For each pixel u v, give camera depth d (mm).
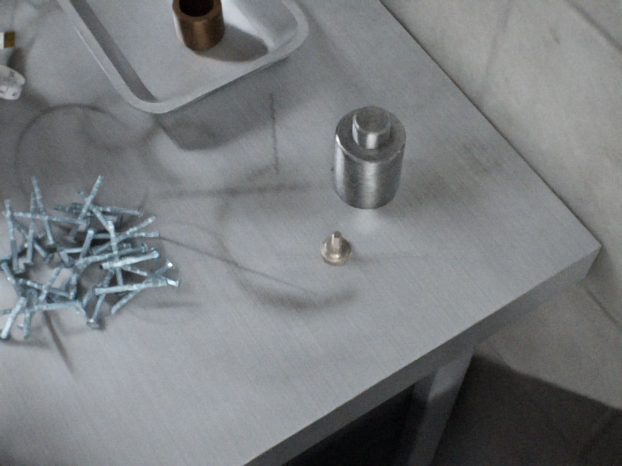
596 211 590
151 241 601
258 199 617
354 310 576
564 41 535
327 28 692
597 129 548
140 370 556
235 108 655
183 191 620
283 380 553
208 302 579
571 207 614
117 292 576
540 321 733
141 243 600
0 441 535
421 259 594
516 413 866
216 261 593
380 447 960
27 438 535
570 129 572
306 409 544
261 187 622
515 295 581
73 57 678
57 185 623
